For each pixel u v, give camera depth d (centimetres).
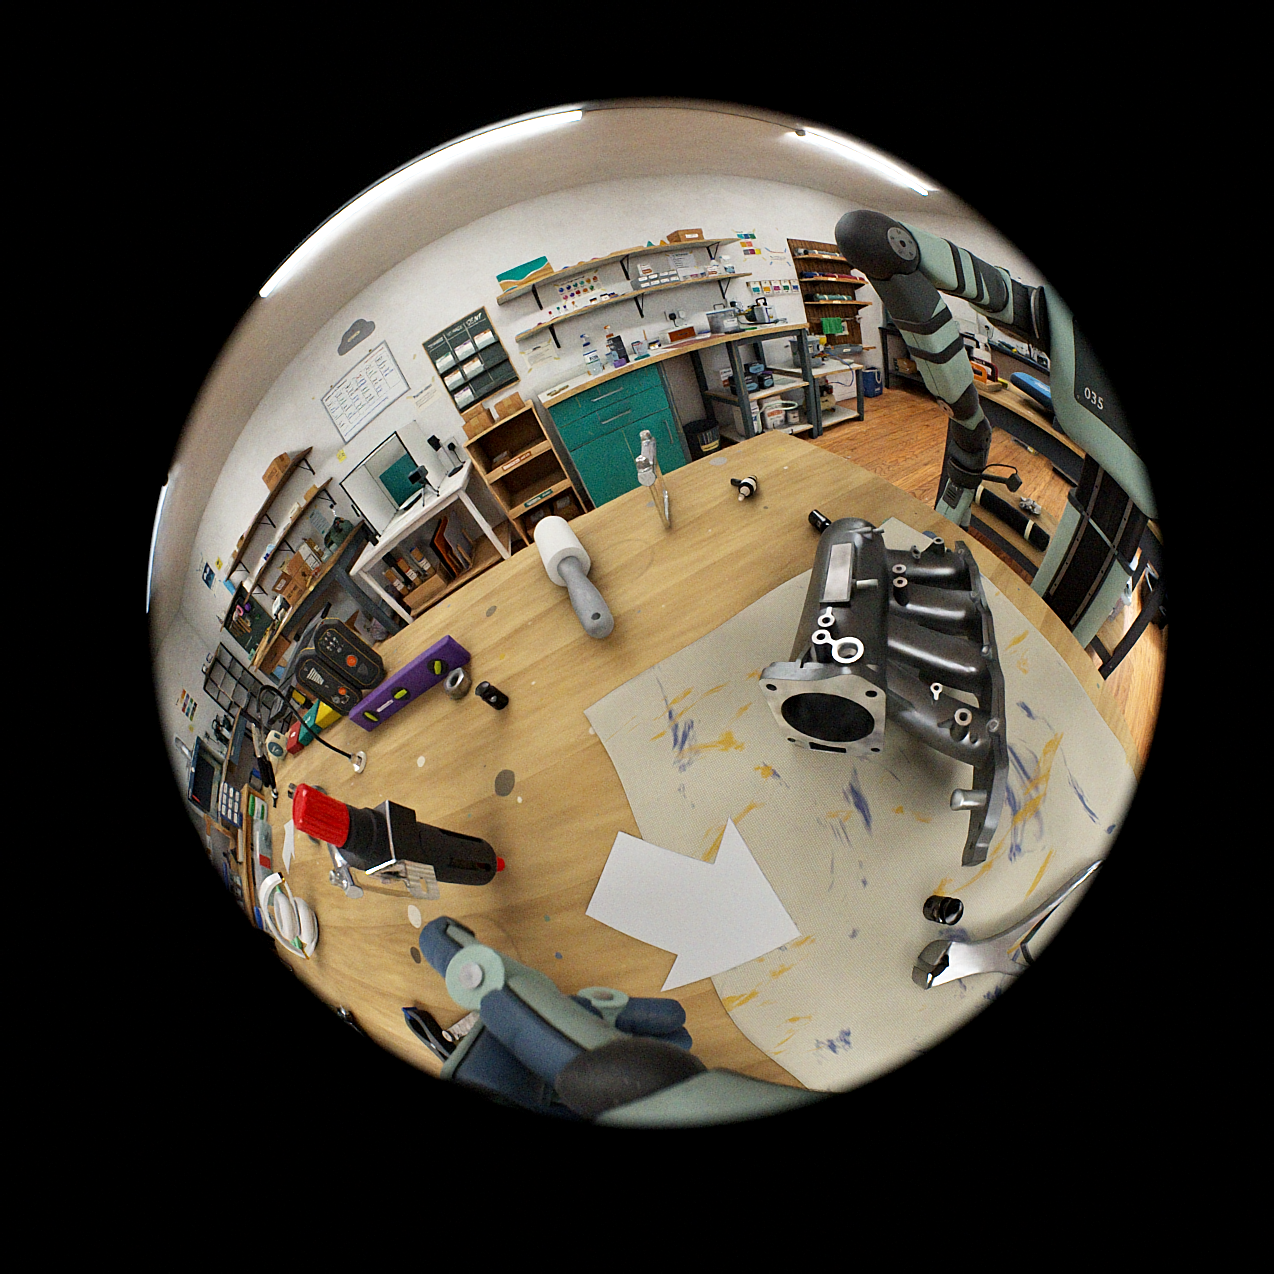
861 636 15.9
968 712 11.5
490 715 30.0
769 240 137.8
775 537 33.7
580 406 149.5
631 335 177.8
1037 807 8.9
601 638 32.1
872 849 14.1
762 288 169.2
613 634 31.9
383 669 40.6
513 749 26.8
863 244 12.3
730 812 18.9
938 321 15.9
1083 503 18.4
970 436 26.7
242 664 156.8
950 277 10.7
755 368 204.4
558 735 26.5
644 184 88.1
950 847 11.6
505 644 36.1
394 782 27.6
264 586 147.6
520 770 25.2
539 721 28.0
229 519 92.8
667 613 31.5
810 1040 5.7
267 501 106.7
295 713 22.9
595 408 153.1
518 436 195.8
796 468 41.2
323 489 144.8
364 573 150.0
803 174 63.6
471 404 168.8
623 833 19.7
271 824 26.4
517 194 66.1
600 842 19.8
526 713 28.9
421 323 116.5
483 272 110.6
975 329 128.0
